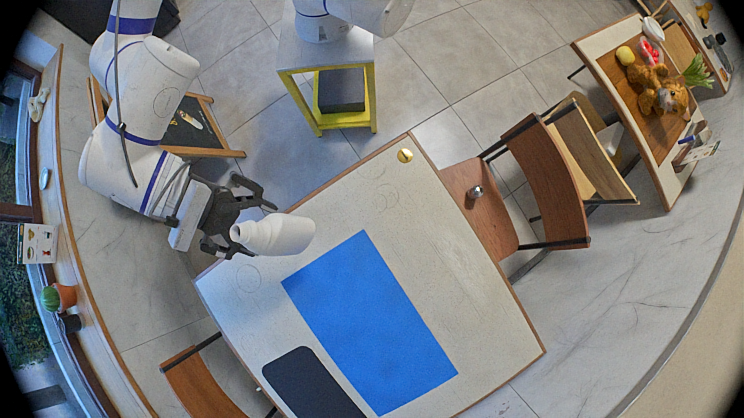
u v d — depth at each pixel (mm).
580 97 1059
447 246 717
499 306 705
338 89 1266
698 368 251
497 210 1023
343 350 693
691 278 439
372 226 721
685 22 815
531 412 532
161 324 972
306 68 835
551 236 821
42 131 675
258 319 704
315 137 1505
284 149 1501
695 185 681
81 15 820
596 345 574
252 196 465
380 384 686
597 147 699
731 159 523
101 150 256
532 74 1537
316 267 709
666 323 421
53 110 681
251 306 706
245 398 1166
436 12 1569
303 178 1489
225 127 1514
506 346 696
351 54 818
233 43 1560
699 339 297
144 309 921
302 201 726
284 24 830
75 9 743
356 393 688
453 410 682
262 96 1526
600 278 823
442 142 1501
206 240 428
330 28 770
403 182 728
